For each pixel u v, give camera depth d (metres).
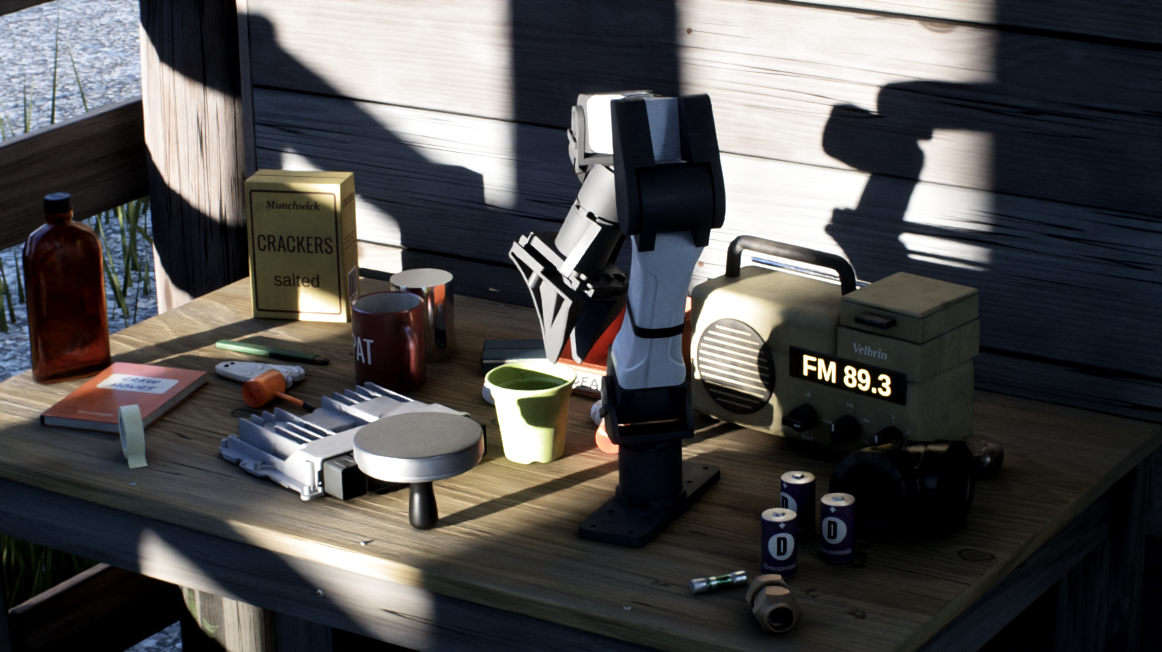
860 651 2.433
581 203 2.809
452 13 3.366
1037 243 3.019
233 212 3.672
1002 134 3.005
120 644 3.986
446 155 3.432
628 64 3.247
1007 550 2.633
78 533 2.899
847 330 2.813
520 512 2.754
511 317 3.329
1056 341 3.040
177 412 3.044
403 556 2.656
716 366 2.940
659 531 2.698
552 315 2.831
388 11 3.419
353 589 2.700
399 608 2.674
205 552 2.800
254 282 3.333
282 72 3.540
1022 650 3.176
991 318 3.077
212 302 3.411
